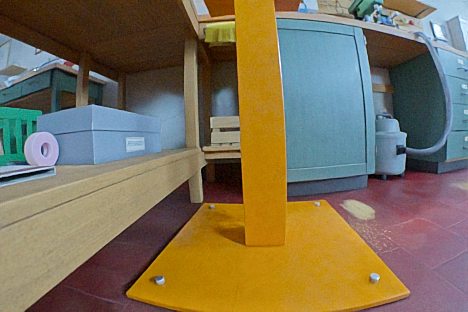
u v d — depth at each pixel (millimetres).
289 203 689
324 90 731
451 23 1123
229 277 305
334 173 742
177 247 408
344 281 255
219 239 452
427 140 893
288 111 735
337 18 705
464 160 804
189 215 642
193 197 775
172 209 698
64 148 277
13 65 1011
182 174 505
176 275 304
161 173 367
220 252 392
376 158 918
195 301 240
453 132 734
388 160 864
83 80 750
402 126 1129
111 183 204
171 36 804
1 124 335
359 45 712
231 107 1221
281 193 401
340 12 1162
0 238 60
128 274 300
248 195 409
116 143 350
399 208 514
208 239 452
